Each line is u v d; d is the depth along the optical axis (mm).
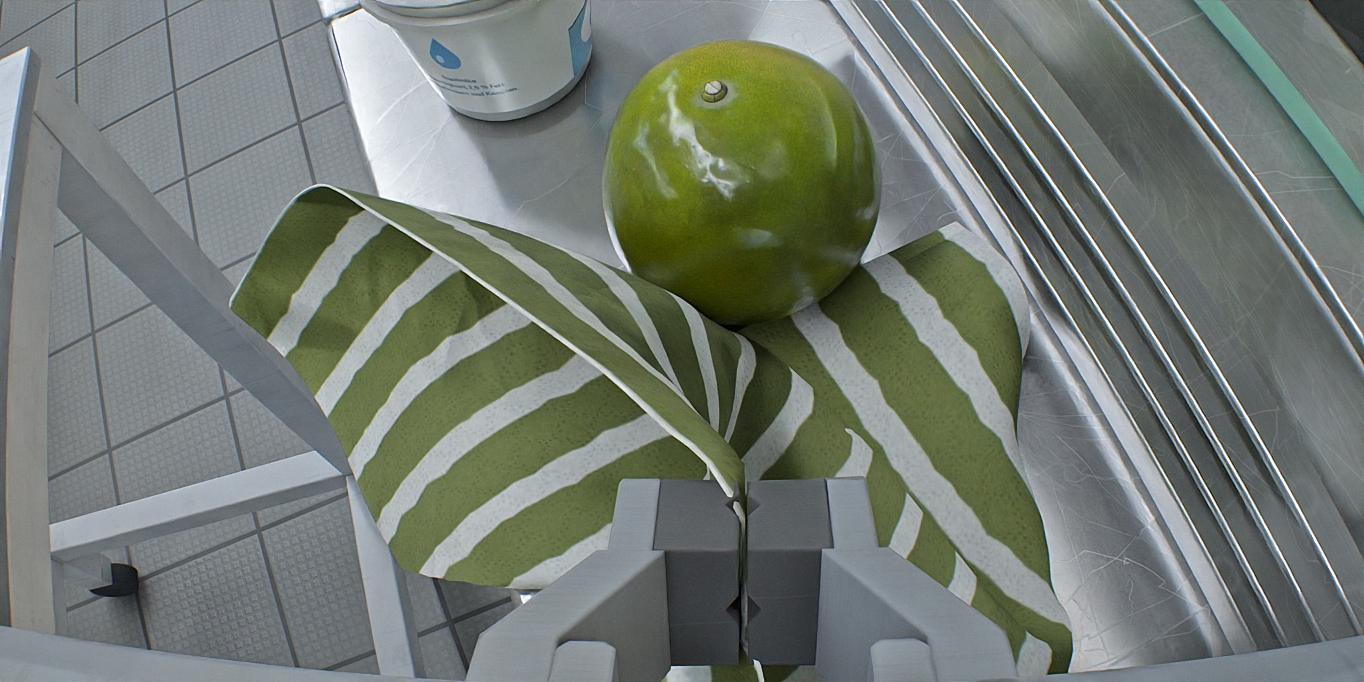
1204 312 195
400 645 952
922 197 301
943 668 93
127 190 611
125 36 1678
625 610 111
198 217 1466
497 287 168
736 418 251
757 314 261
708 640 121
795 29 334
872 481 256
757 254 243
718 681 135
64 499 1286
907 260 285
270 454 1284
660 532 119
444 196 320
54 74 1667
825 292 264
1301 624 193
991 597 218
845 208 246
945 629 98
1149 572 246
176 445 1304
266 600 1198
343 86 346
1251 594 213
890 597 104
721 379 234
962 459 249
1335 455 167
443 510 278
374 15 280
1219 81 174
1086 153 216
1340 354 156
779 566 116
